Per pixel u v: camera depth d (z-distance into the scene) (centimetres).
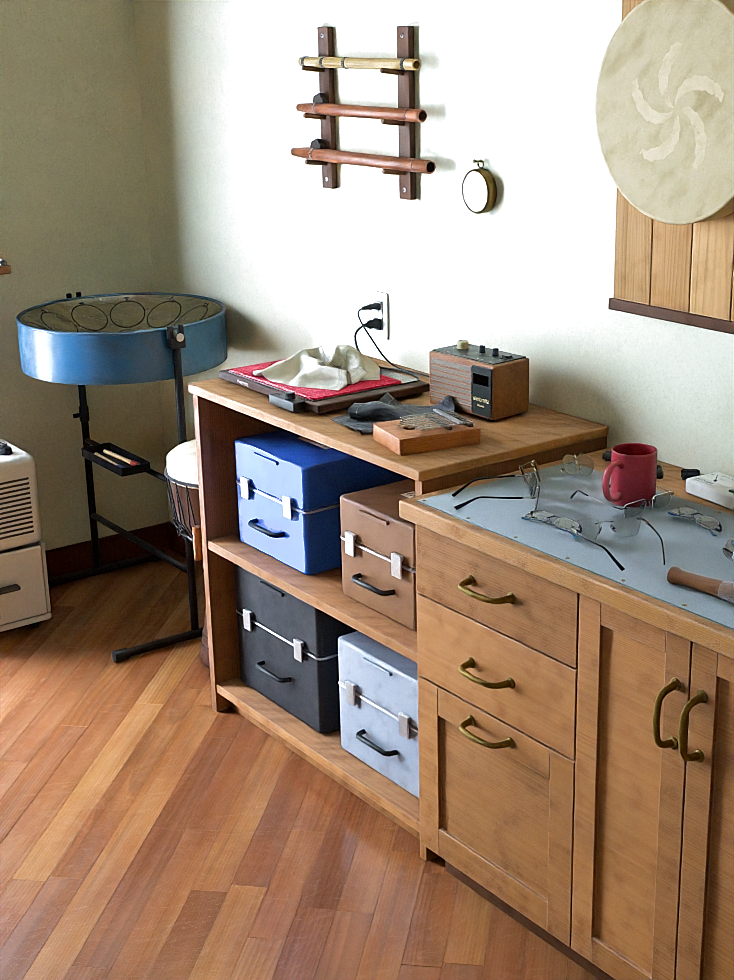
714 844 227.3
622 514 260.8
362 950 274.9
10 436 441.8
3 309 430.8
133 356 385.5
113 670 394.6
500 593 257.6
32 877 300.8
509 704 262.0
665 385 287.1
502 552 249.9
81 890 295.9
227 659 367.7
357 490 332.3
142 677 390.0
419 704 285.8
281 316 398.6
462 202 326.5
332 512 329.7
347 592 317.6
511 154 310.1
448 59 320.6
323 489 326.7
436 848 291.2
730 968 230.0
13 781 338.7
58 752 351.5
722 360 273.9
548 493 273.0
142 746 353.3
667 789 232.4
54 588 452.0
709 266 269.6
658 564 237.3
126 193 444.3
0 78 413.8
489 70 310.5
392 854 305.7
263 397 330.7
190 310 426.6
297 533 330.0
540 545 246.9
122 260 448.9
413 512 269.1
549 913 264.7
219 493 354.4
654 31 259.8
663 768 232.2
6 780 339.2
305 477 323.4
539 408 316.0
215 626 363.2
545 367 314.8
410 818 305.3
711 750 222.6
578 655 243.7
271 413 317.4
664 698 228.8
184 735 358.2
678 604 221.4
